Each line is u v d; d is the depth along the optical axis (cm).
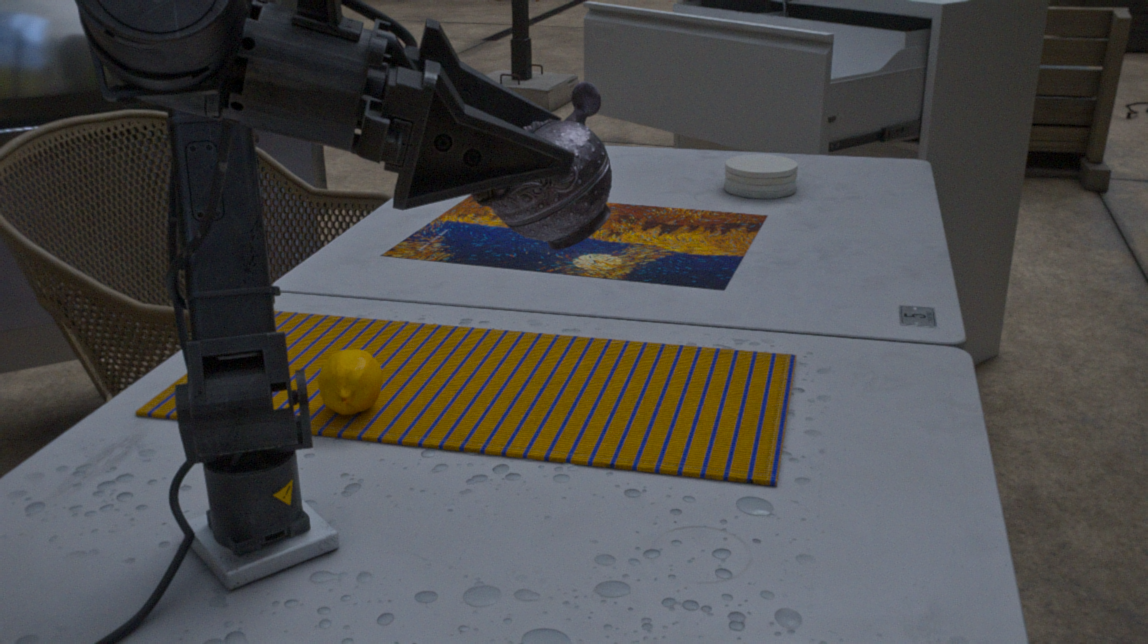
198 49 44.7
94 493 85.7
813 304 120.6
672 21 252.4
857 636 69.1
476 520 81.7
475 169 51.2
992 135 258.6
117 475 88.4
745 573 75.3
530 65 592.2
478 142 50.7
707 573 75.3
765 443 91.1
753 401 98.2
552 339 111.4
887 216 149.8
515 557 77.3
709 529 80.3
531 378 103.1
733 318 117.1
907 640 68.6
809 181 166.5
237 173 72.6
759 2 312.0
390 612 71.8
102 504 84.4
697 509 82.8
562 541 79.1
